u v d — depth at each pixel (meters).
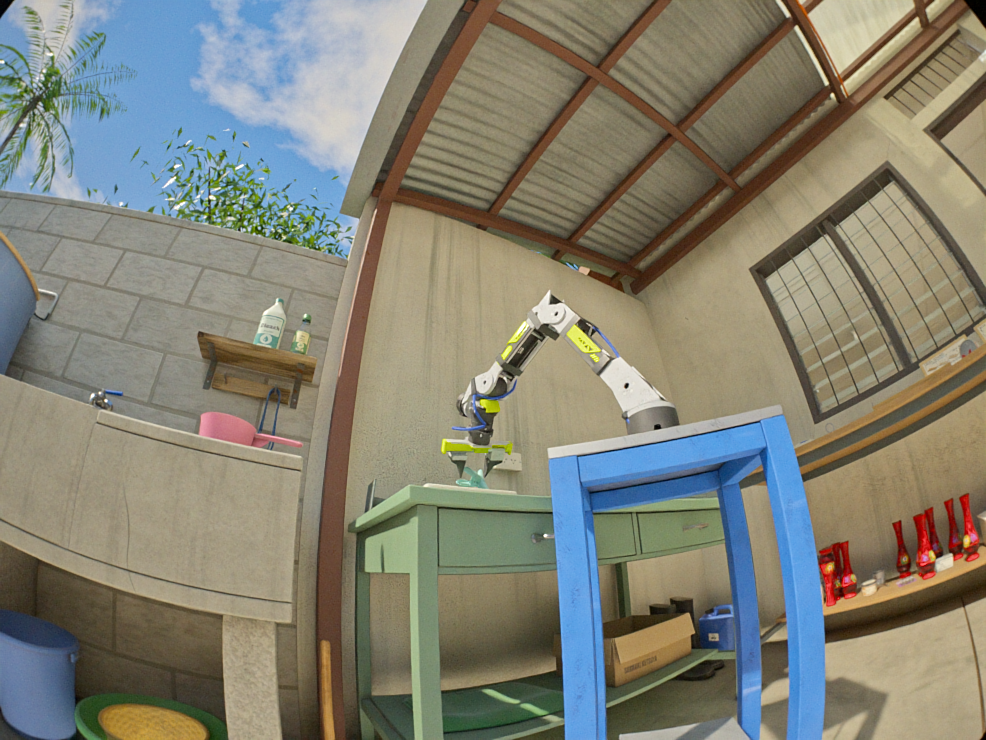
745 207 2.034
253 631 0.508
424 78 1.380
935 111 0.702
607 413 1.990
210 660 0.718
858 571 1.075
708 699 0.916
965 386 0.666
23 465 0.330
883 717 0.314
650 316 2.712
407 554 0.672
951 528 0.646
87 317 0.882
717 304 2.188
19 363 0.655
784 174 1.751
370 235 1.597
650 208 2.340
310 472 1.150
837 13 0.800
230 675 0.443
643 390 0.630
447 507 0.698
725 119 1.651
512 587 1.306
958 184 0.706
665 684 1.199
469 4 0.999
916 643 0.510
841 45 0.981
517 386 1.756
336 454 1.131
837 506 1.281
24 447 0.342
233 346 1.053
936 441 0.877
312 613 0.949
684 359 2.368
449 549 0.652
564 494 0.480
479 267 1.999
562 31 1.225
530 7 1.107
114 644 0.563
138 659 0.588
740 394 1.944
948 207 0.795
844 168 1.359
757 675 0.449
